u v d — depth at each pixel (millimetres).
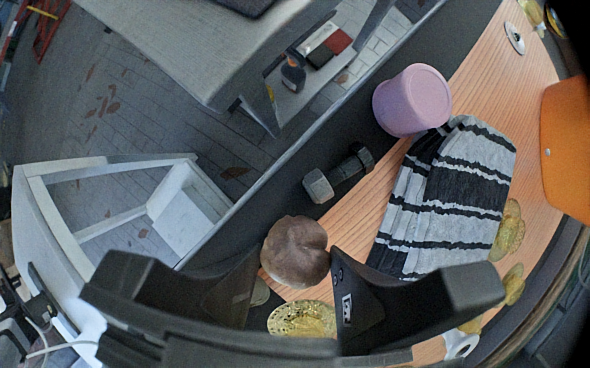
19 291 1241
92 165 390
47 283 252
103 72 1010
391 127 121
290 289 176
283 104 710
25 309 196
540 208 86
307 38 622
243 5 95
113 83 1015
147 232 1208
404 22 618
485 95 92
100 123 1101
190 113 974
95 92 1057
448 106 78
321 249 139
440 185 114
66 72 1072
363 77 96
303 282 122
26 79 1219
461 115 77
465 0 64
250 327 199
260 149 954
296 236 135
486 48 75
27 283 315
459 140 94
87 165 376
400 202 132
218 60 115
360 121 133
